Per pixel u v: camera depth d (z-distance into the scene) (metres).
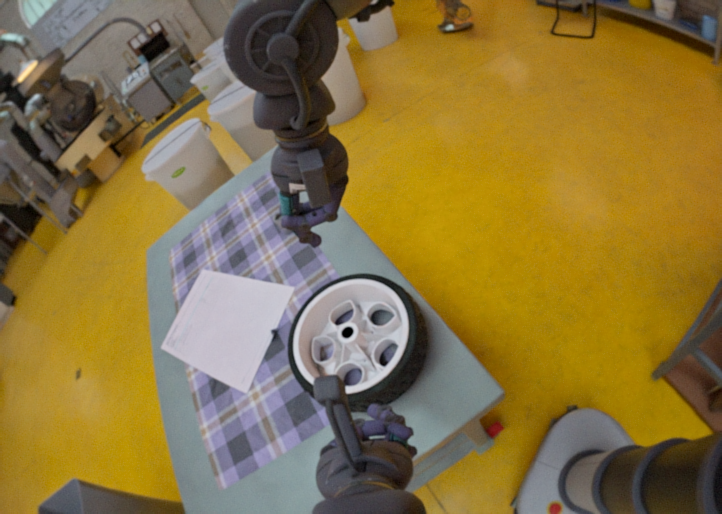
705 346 0.861
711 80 1.596
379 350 0.483
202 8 8.318
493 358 1.263
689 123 1.487
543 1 2.923
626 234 1.318
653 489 0.271
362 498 0.125
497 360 1.252
